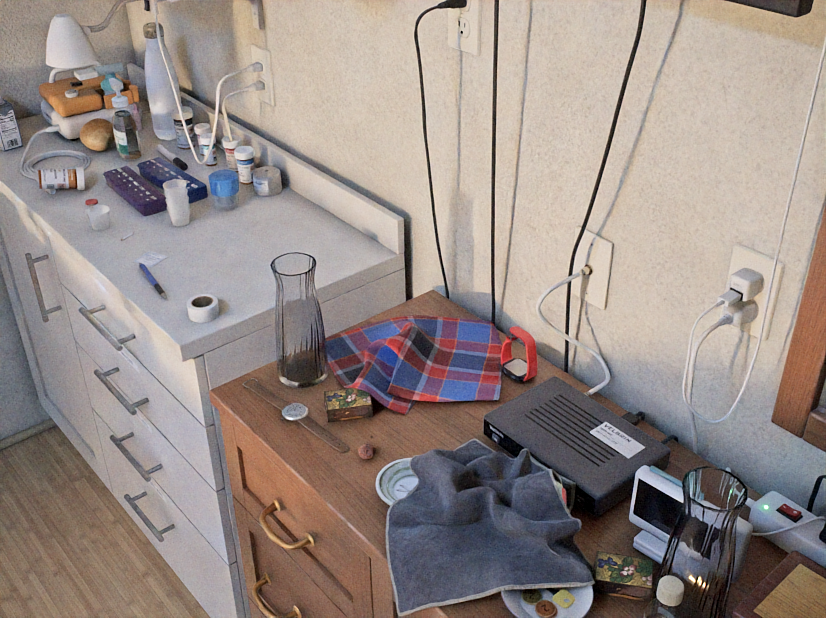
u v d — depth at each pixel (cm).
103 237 182.5
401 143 168.7
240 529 164.0
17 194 197.9
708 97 116.0
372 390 145.4
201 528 187.9
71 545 238.1
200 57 217.4
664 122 122.4
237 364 162.2
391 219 173.4
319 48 178.1
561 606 113.3
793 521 120.4
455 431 140.8
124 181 196.2
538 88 137.6
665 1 115.8
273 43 190.3
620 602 114.8
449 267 170.9
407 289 184.5
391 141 170.9
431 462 126.6
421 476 129.9
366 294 175.0
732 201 118.7
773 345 121.7
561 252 146.4
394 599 124.3
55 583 228.2
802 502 127.4
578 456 129.9
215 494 173.0
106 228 185.5
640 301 137.1
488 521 122.2
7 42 224.6
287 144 200.7
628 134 127.7
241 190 198.6
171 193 196.4
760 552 121.1
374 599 129.4
